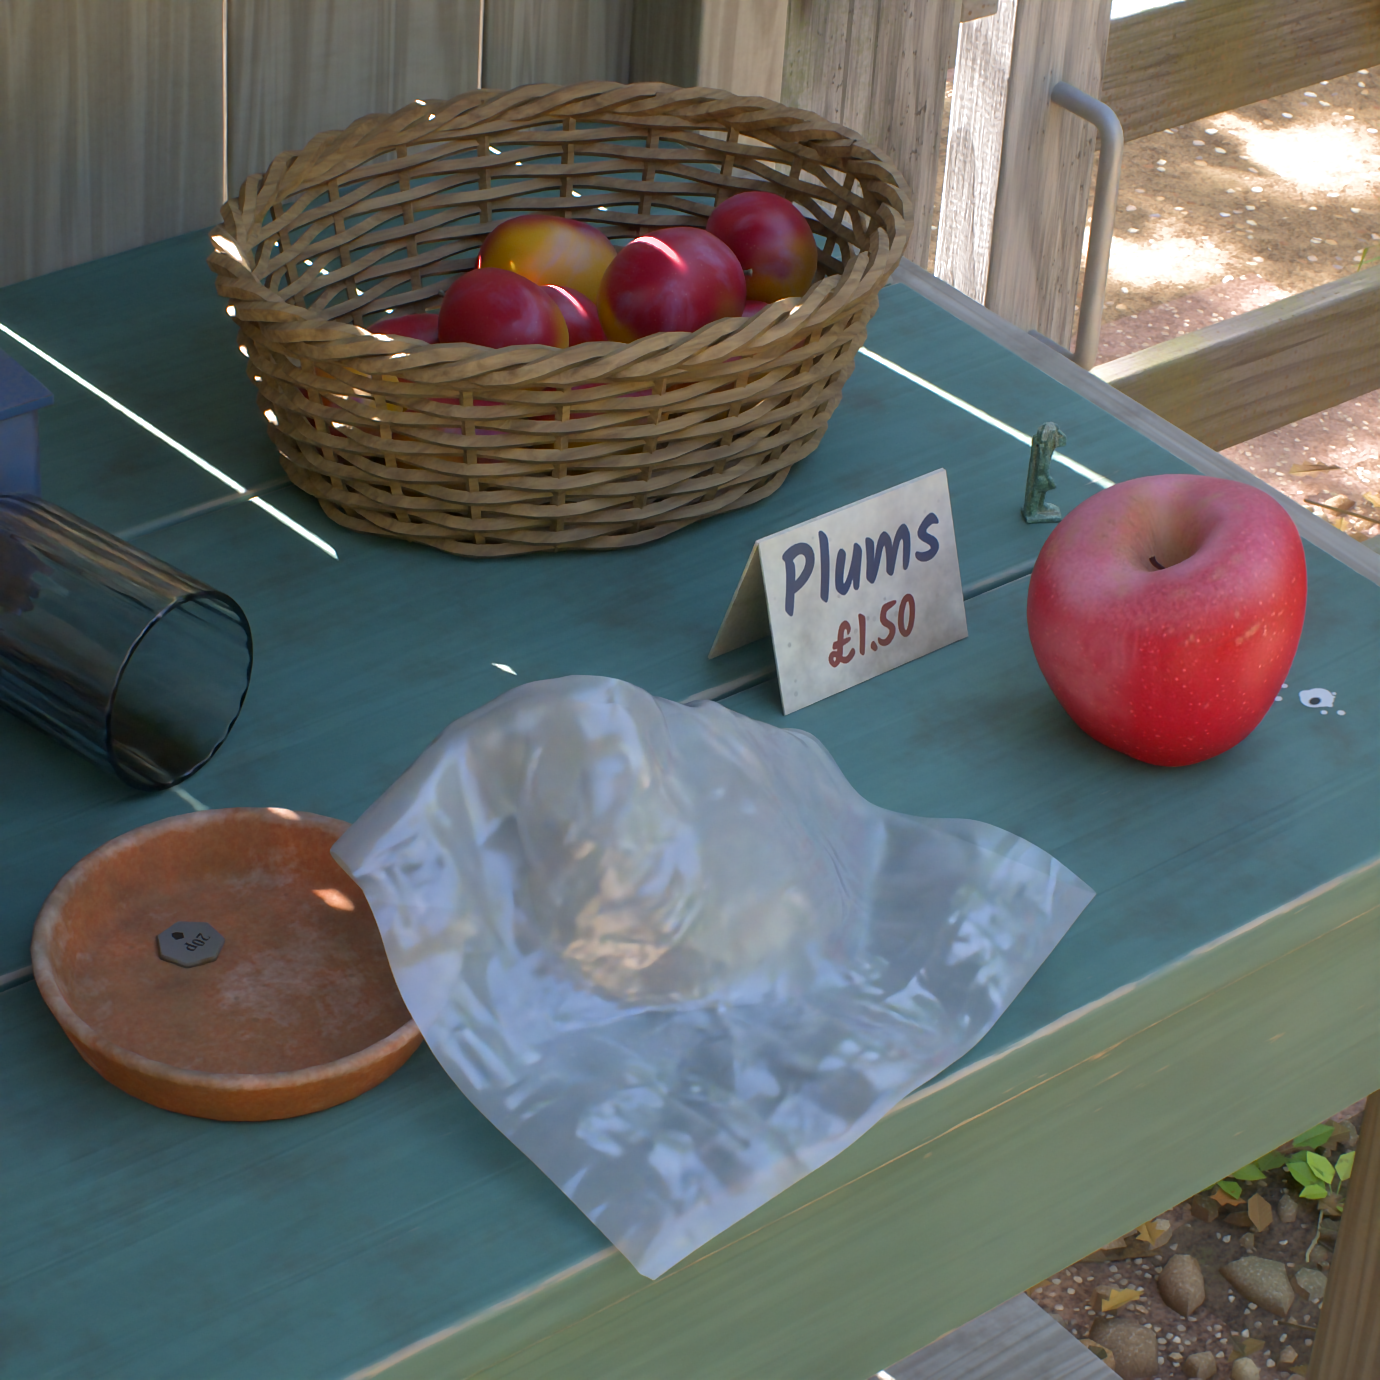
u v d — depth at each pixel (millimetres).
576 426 1188
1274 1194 2278
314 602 1204
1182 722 1124
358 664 1174
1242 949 1090
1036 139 1802
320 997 1021
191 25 1384
